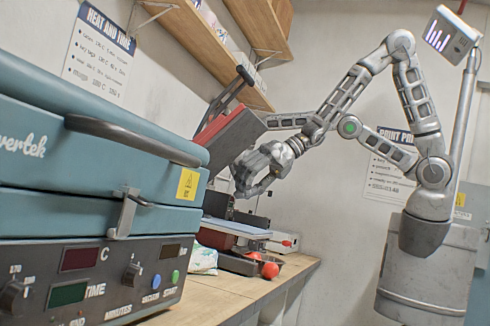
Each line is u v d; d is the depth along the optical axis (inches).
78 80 49.17
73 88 17.50
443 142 62.99
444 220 63.39
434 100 95.99
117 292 22.83
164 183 26.00
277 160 59.83
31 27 41.64
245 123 58.14
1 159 14.55
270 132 104.94
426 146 62.76
